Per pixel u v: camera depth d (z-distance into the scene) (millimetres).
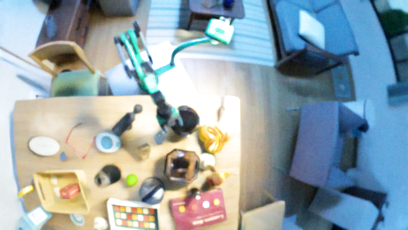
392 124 1271
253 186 1555
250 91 1623
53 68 1181
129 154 700
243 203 1520
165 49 940
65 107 646
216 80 1560
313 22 1272
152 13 1482
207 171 765
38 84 972
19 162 535
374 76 1586
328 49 1395
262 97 1647
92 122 674
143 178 703
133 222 661
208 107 790
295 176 1223
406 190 791
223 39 537
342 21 1141
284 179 1637
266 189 1583
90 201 601
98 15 1366
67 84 879
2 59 490
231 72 1598
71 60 1283
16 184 588
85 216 613
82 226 598
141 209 678
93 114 678
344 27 1138
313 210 1563
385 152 1356
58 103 637
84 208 574
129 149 702
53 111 627
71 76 890
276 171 1621
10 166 570
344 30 1148
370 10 1328
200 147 768
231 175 787
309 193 1712
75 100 661
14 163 620
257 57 1671
